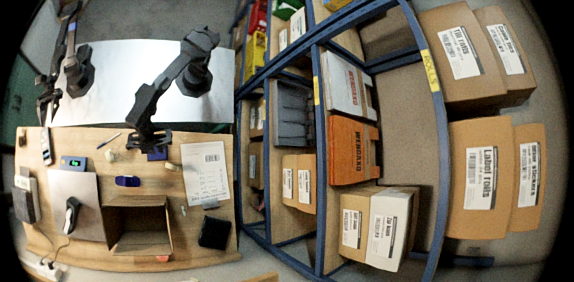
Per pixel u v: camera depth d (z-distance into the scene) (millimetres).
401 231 419
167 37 1333
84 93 433
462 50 242
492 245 284
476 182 243
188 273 579
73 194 332
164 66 713
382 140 827
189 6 1440
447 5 232
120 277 375
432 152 609
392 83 767
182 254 654
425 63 300
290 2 984
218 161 810
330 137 602
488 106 253
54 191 254
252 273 655
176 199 678
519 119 229
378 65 825
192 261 659
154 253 420
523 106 200
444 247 493
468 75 244
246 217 1216
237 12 1690
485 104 250
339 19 519
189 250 678
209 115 863
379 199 493
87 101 455
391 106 781
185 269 605
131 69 602
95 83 477
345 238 592
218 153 812
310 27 633
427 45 301
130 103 613
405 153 722
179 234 664
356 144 657
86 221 357
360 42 879
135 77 620
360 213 549
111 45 505
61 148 324
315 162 733
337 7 698
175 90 755
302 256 817
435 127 596
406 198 426
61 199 279
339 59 644
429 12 291
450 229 284
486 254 296
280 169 939
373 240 492
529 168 106
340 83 626
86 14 603
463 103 286
